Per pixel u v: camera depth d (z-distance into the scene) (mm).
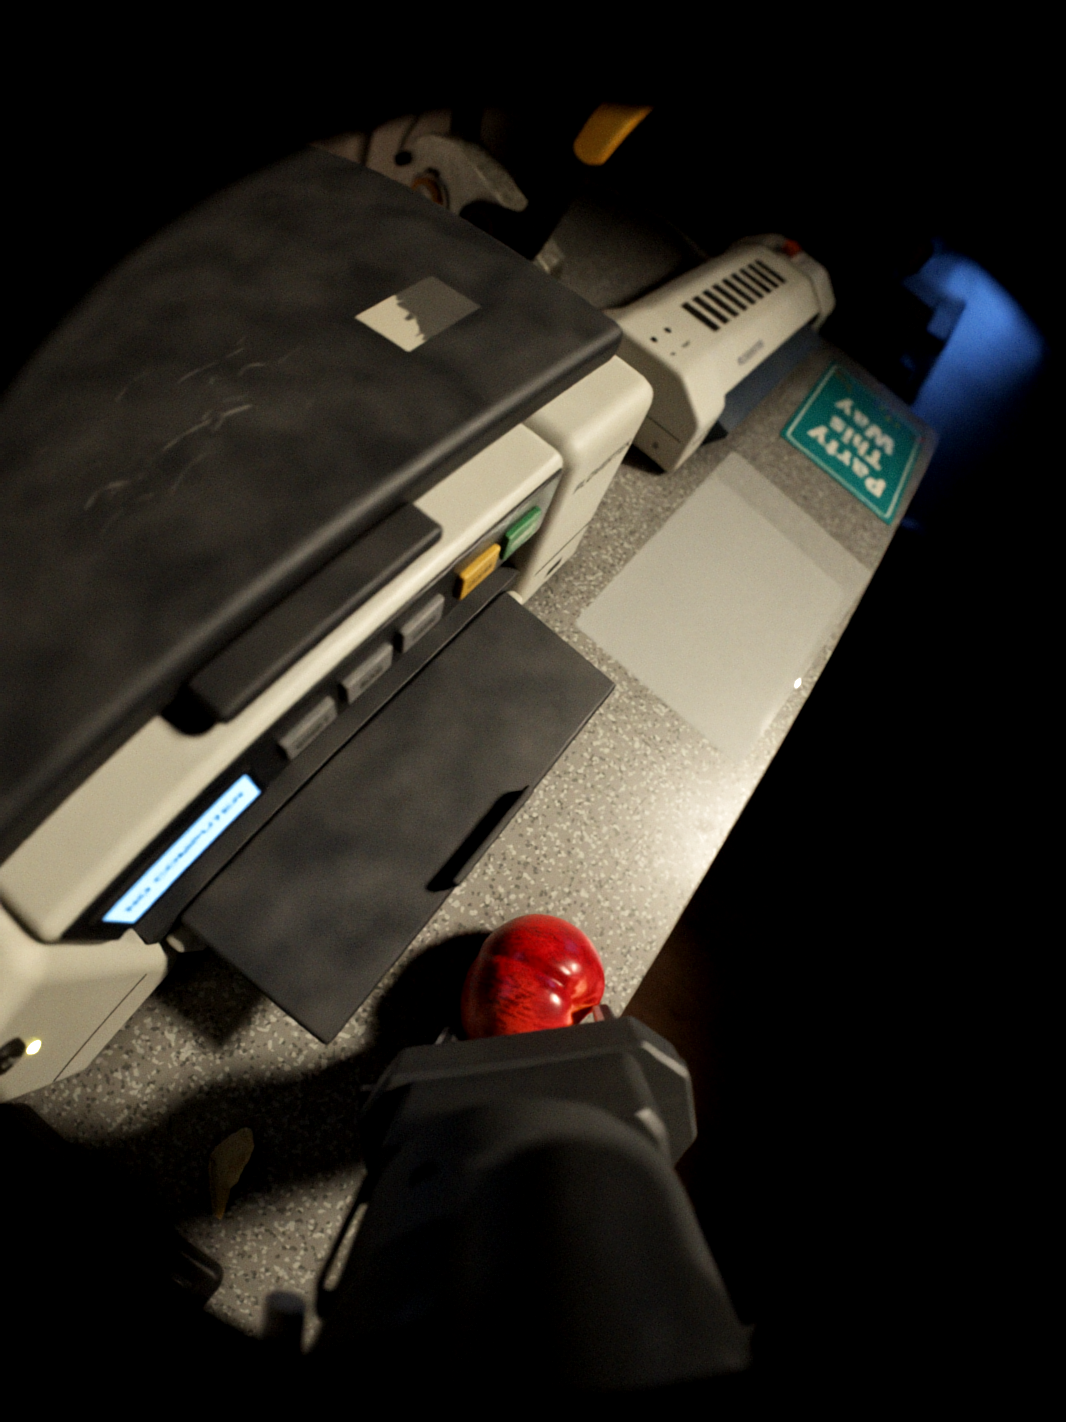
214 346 185
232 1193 245
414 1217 100
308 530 173
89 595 148
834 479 529
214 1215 237
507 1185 73
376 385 198
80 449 160
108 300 180
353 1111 272
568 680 311
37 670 139
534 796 349
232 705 159
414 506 195
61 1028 176
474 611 308
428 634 296
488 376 213
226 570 162
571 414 249
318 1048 277
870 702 1309
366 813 261
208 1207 240
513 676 302
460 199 415
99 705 141
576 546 385
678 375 390
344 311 205
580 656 317
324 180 232
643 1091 166
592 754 368
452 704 288
